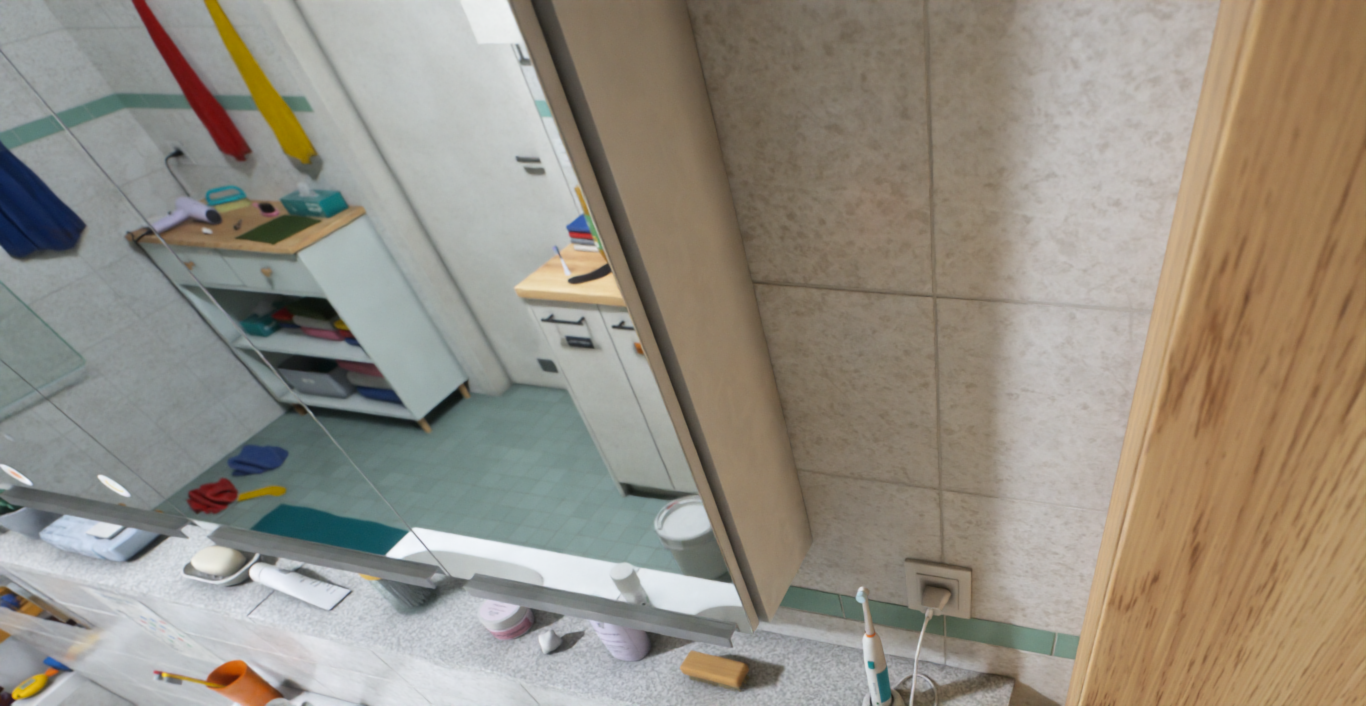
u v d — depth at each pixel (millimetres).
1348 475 250
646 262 474
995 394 631
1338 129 177
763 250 584
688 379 546
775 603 786
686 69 476
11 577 1333
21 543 1290
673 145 478
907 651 994
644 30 432
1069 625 853
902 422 684
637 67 433
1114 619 343
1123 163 468
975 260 544
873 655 831
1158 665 361
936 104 470
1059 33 425
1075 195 490
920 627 940
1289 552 283
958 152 489
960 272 554
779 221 562
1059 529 736
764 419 678
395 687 1238
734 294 585
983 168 493
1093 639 389
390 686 1241
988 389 629
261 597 1163
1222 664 347
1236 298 214
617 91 421
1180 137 448
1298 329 216
